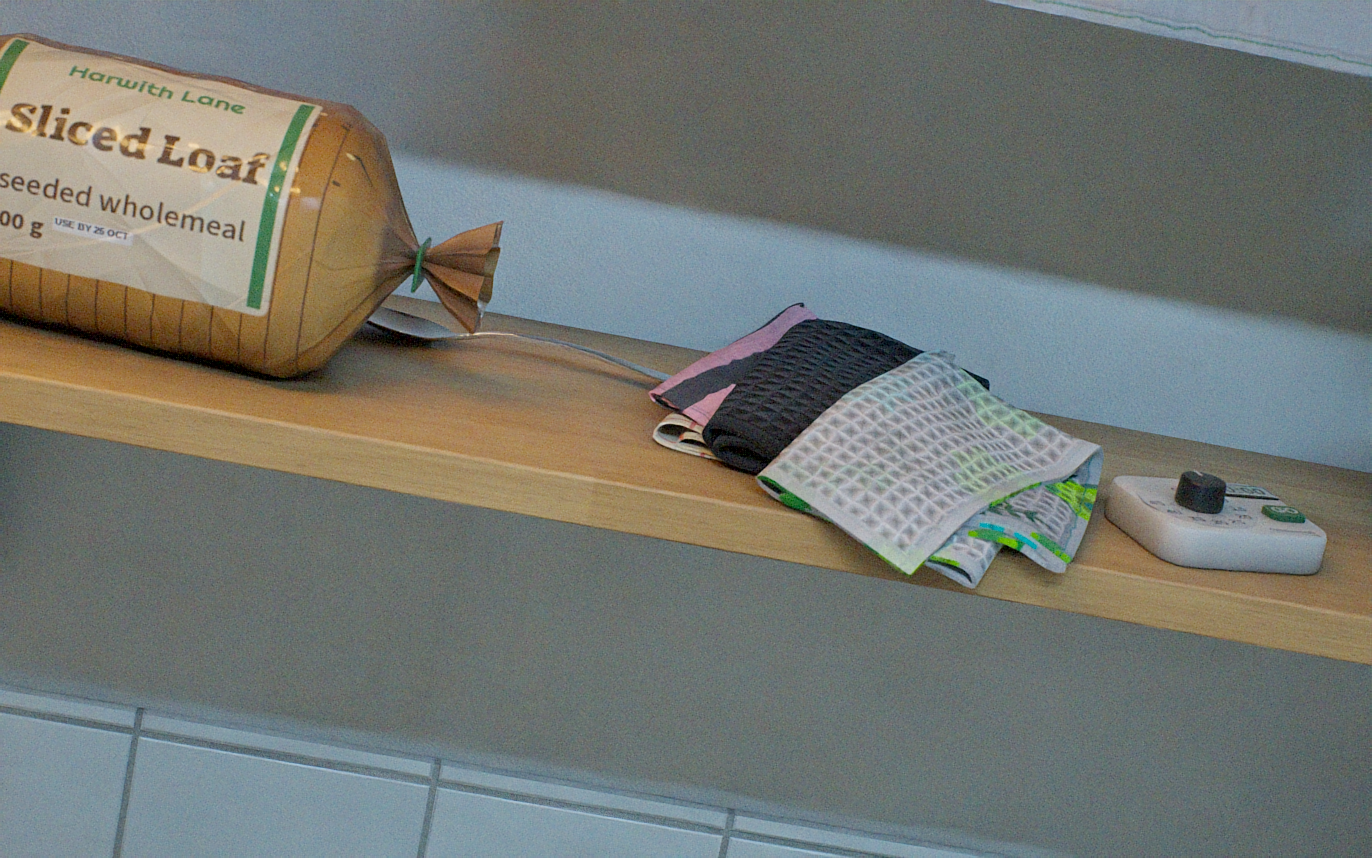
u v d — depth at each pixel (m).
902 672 1.732
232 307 1.457
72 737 1.714
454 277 1.486
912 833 1.756
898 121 1.653
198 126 1.457
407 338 1.582
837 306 1.677
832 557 1.462
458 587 1.710
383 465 1.443
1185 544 1.490
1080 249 1.674
